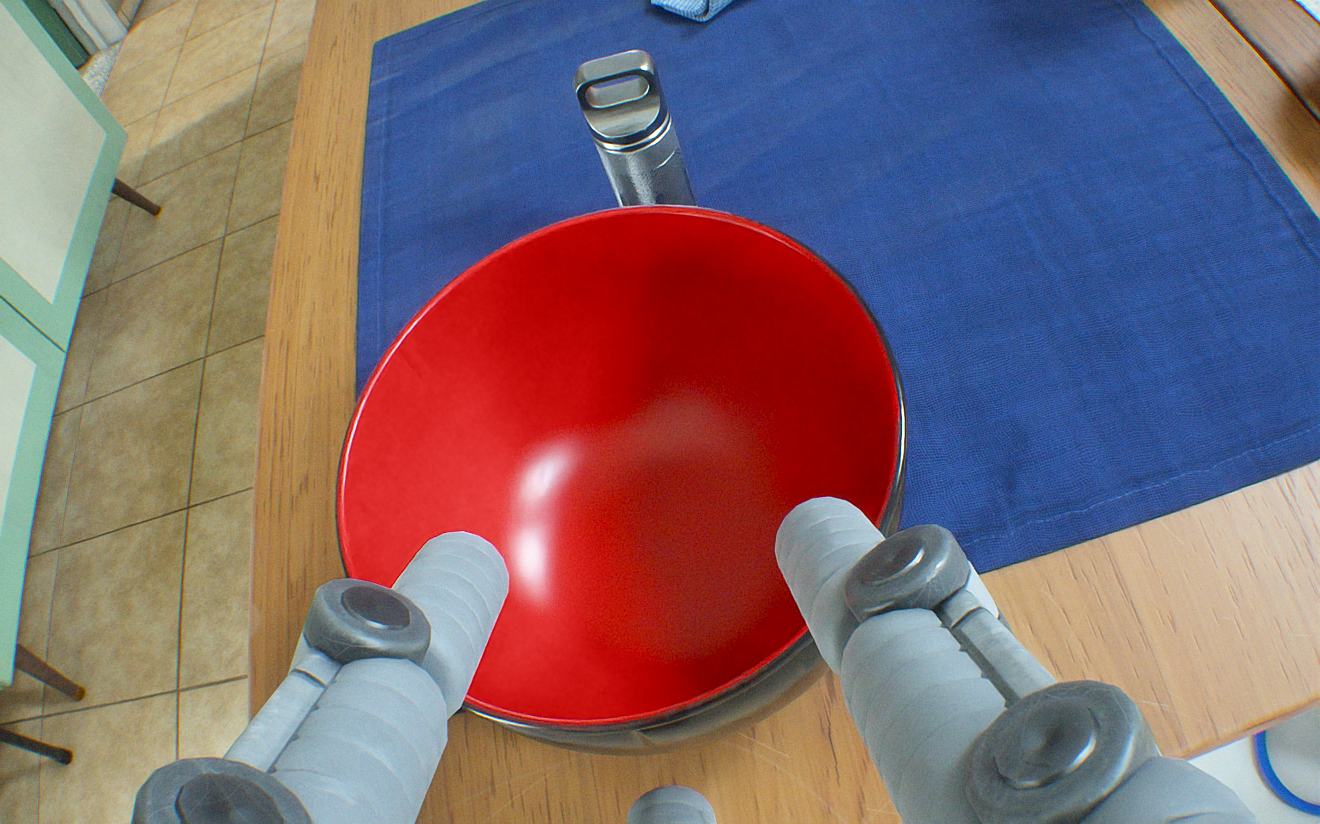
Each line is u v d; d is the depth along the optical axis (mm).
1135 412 255
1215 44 327
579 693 220
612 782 233
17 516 1100
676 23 393
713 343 252
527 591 243
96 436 1429
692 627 235
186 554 1255
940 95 337
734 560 242
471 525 242
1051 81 329
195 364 1457
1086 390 262
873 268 300
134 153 1883
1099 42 336
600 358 257
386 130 397
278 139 1746
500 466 252
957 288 290
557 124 372
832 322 212
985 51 345
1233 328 261
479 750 245
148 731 1115
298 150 408
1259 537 228
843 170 325
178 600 1217
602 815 229
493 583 133
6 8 1238
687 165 342
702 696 156
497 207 353
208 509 1289
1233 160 293
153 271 1624
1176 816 52
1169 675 216
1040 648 228
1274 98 307
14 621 1037
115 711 1142
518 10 426
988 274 290
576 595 246
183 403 1416
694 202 303
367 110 411
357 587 104
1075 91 324
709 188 334
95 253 1714
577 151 360
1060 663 225
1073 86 326
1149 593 228
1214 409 249
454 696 108
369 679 92
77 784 1091
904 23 363
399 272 346
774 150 337
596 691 222
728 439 258
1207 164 295
